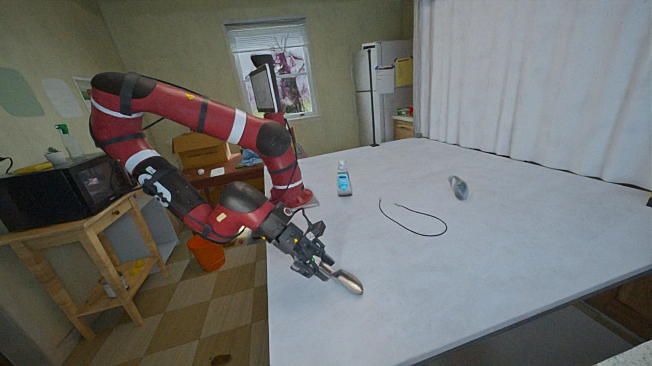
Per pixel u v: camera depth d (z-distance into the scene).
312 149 3.563
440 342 0.448
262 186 3.062
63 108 1.798
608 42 0.850
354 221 0.887
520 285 0.541
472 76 1.401
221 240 0.635
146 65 2.754
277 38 2.944
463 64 1.470
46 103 1.671
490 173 1.130
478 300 0.519
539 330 1.008
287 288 0.622
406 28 3.203
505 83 1.245
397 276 0.612
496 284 0.551
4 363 1.455
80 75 2.038
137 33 2.641
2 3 1.522
